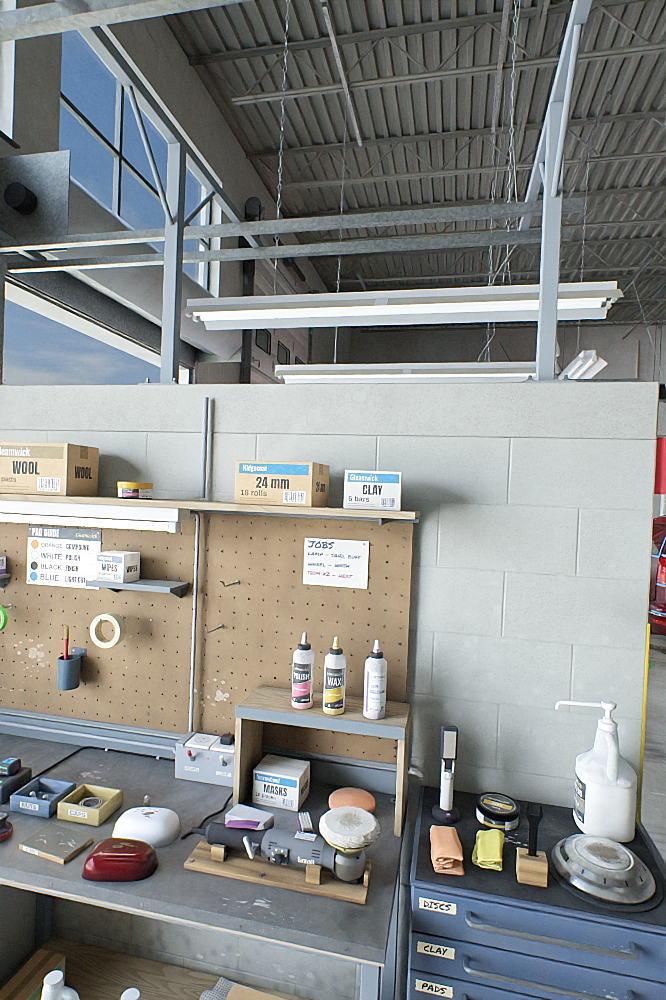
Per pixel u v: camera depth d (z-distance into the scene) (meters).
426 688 1.742
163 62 4.948
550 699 1.662
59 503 1.765
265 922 1.211
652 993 1.176
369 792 1.755
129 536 1.935
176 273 2.002
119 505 1.721
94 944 2.010
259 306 3.230
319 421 1.810
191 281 4.526
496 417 1.688
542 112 5.933
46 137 3.613
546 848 1.427
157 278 3.993
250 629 1.840
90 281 3.704
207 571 1.872
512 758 1.687
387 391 1.760
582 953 1.206
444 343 13.511
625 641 1.615
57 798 1.581
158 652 1.915
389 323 3.369
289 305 3.188
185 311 3.307
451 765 1.548
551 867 1.347
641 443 1.602
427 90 5.728
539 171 2.083
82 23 1.442
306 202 8.039
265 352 7.648
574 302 3.016
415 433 1.742
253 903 1.265
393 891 1.321
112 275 3.615
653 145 6.415
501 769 1.695
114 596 1.950
